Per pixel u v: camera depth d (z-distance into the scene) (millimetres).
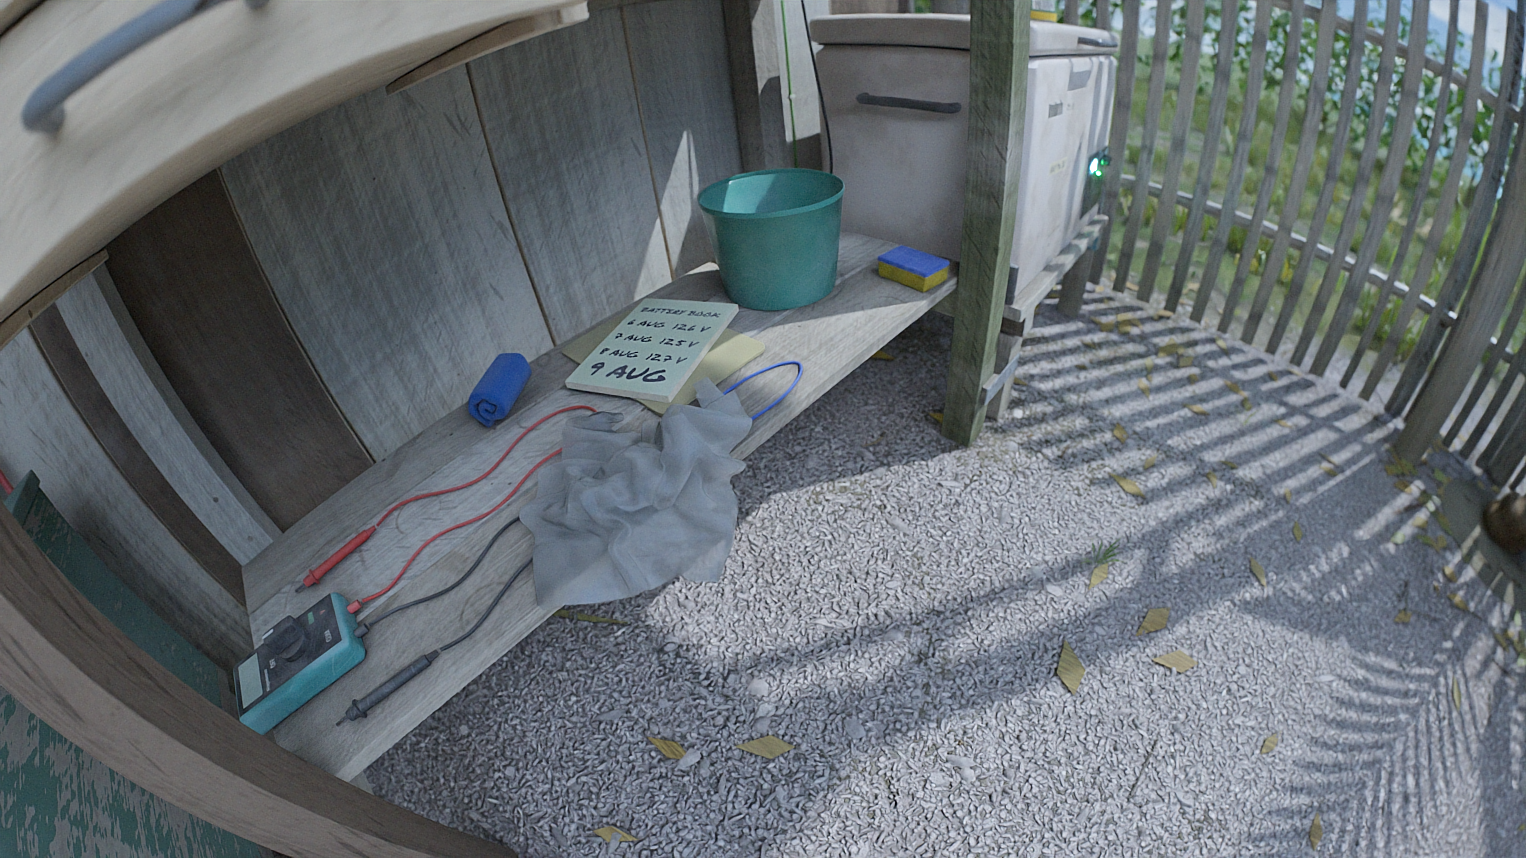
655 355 704
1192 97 954
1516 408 591
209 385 454
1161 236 1217
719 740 664
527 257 767
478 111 612
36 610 87
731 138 959
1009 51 568
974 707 666
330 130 466
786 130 1051
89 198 77
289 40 119
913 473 993
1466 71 1802
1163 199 1158
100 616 143
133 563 393
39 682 79
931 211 887
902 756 629
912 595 808
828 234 740
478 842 471
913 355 1263
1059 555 829
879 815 574
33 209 55
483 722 681
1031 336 1292
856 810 582
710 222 730
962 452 1021
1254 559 755
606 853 548
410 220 604
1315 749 493
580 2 208
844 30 772
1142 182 1174
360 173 522
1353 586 663
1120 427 1029
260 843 208
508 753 647
